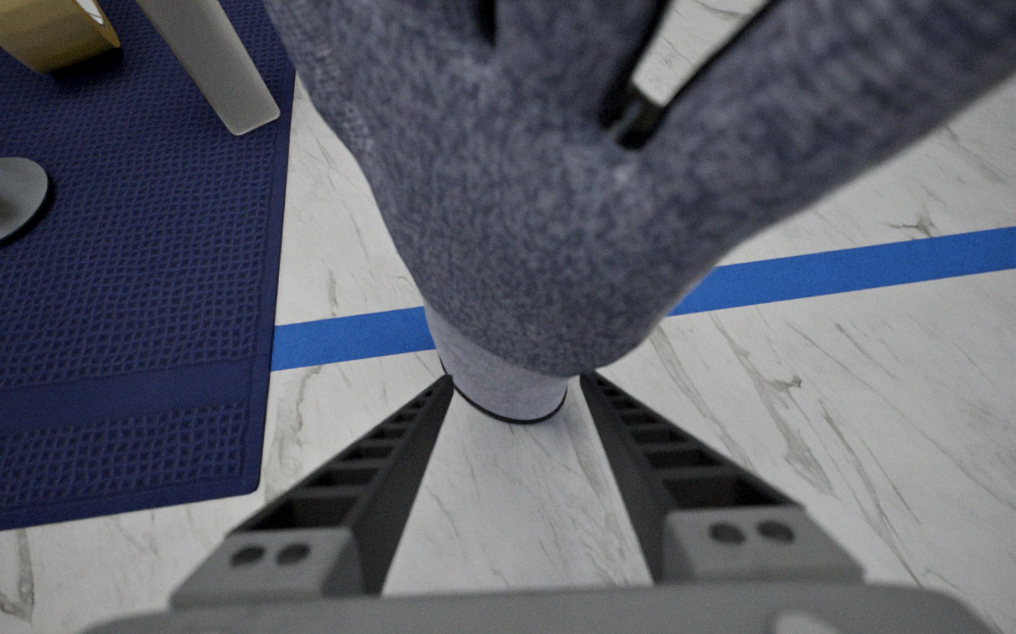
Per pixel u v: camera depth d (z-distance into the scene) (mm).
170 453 201
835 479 192
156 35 323
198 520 191
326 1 74
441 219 99
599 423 127
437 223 101
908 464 194
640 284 76
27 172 264
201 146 277
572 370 130
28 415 210
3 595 182
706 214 56
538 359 128
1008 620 170
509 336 124
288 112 288
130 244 248
